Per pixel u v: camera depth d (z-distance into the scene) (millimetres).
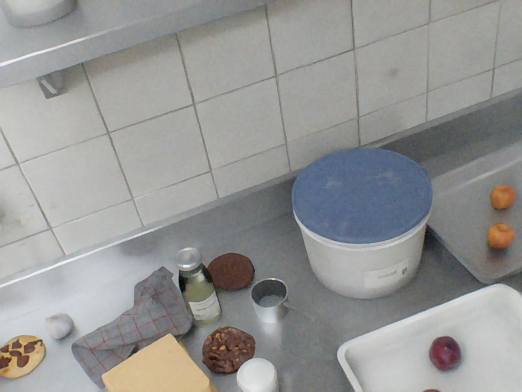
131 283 1269
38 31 772
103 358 1146
